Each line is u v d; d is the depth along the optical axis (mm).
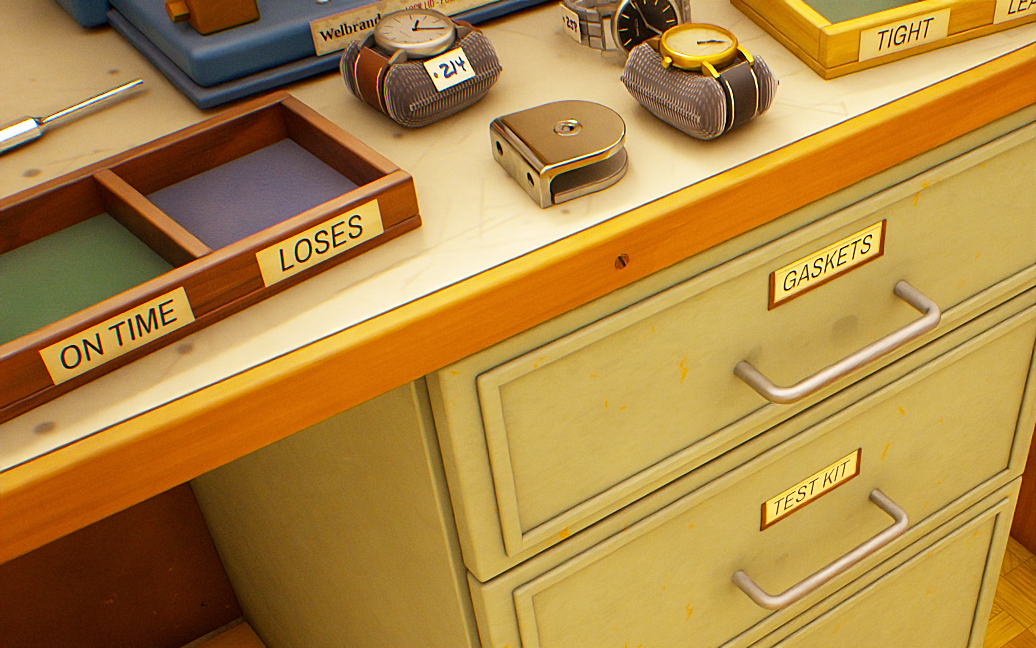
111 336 524
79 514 515
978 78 725
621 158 645
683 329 694
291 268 569
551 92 691
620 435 711
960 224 805
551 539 725
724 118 650
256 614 1310
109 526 1207
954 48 745
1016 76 744
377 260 591
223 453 542
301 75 677
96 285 558
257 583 1217
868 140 693
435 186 630
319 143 618
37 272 561
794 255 718
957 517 1044
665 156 658
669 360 701
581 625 792
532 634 758
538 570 733
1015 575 1676
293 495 925
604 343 661
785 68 720
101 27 709
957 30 742
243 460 998
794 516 879
